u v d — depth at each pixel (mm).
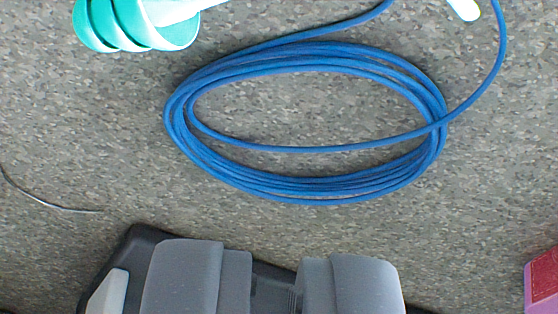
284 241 423
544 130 345
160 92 348
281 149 360
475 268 427
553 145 351
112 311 423
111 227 427
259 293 441
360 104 343
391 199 389
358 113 348
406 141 358
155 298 107
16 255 458
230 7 310
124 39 283
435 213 395
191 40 291
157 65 336
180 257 114
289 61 314
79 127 370
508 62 318
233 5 309
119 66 339
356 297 109
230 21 315
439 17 305
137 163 386
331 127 355
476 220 396
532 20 301
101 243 440
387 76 330
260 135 363
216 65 325
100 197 408
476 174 370
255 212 406
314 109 348
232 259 116
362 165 373
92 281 471
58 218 426
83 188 404
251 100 347
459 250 416
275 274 436
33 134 376
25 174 400
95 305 442
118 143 376
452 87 331
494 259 419
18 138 379
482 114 341
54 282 476
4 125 373
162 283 109
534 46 311
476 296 447
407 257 424
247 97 346
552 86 325
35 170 397
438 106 325
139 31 277
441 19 305
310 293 110
